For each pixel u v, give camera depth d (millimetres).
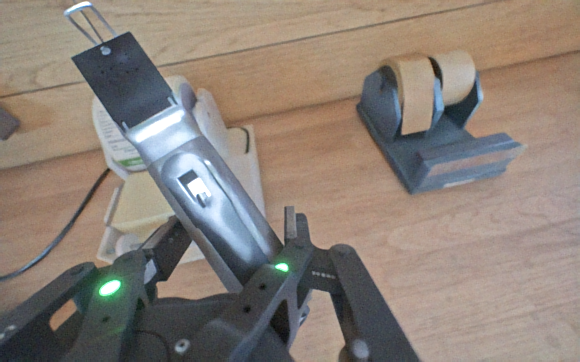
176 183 109
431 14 399
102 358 54
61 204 402
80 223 373
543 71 494
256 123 485
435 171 294
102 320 67
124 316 67
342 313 89
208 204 111
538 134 388
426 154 303
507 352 224
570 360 216
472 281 265
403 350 58
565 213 302
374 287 76
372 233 312
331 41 401
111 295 75
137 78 131
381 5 371
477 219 309
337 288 95
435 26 415
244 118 493
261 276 78
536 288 254
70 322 94
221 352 53
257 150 435
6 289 317
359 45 416
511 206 315
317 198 355
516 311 243
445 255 285
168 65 382
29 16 301
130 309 71
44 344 78
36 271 329
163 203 272
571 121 398
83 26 319
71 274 93
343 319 81
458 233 300
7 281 324
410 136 386
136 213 267
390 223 318
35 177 453
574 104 423
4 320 75
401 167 348
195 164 112
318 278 97
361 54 430
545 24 455
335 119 467
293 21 365
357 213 333
